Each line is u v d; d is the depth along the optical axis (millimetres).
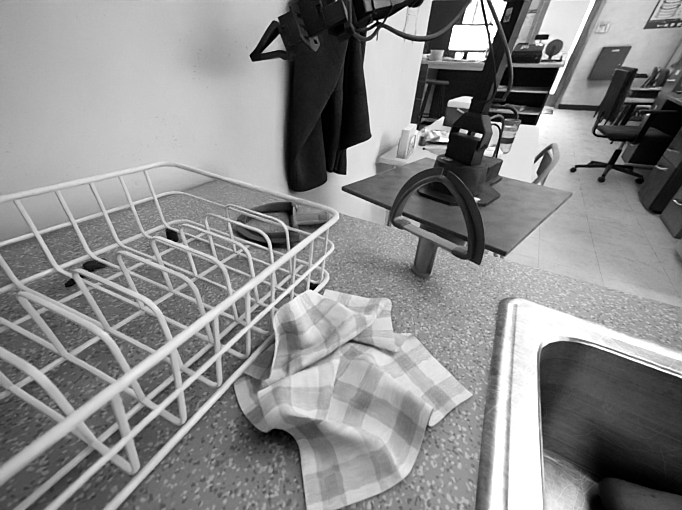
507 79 5142
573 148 4689
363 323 337
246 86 720
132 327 348
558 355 378
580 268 2140
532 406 296
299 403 258
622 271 2141
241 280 418
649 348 366
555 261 2192
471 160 792
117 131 528
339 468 243
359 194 827
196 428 266
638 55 6765
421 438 257
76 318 227
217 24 628
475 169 789
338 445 247
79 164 499
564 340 369
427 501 235
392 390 274
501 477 248
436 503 235
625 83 3210
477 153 788
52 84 456
